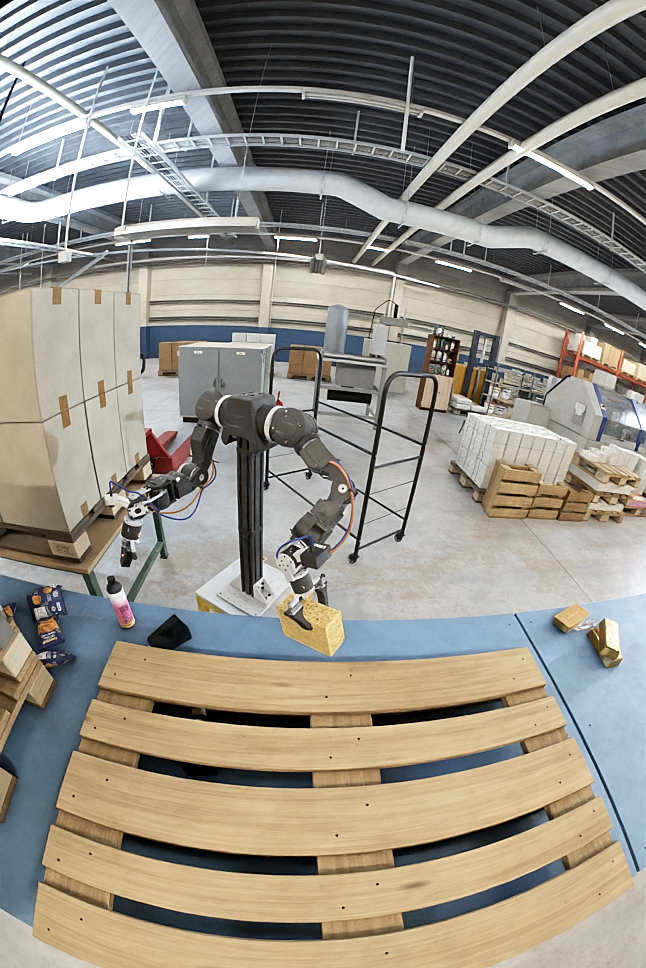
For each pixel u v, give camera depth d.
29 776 0.414
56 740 0.534
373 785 0.519
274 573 1.369
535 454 3.130
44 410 0.822
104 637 0.870
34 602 0.832
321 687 0.728
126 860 0.287
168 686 0.659
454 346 6.589
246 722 0.738
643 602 1.239
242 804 0.454
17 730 0.503
